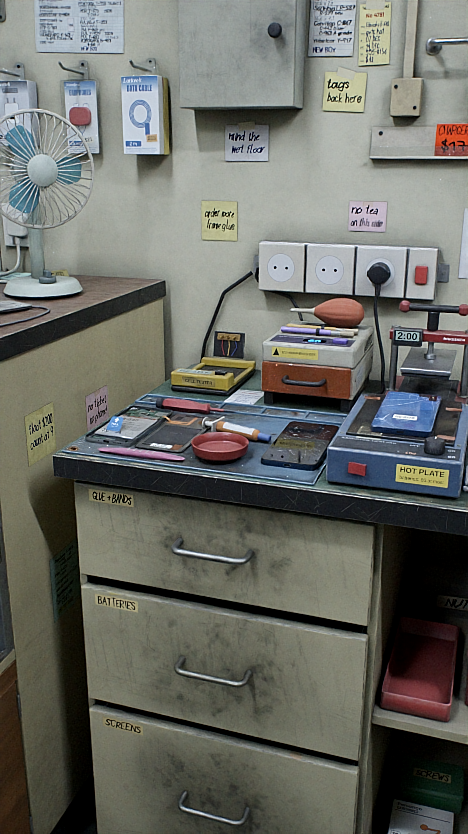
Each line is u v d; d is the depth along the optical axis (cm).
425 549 146.7
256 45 125.8
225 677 110.1
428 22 123.1
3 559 107.4
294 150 135.5
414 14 122.1
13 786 116.6
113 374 133.2
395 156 129.2
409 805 131.1
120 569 110.2
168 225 147.0
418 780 136.4
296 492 95.2
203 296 149.1
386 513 92.3
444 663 118.0
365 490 94.4
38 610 117.8
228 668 109.4
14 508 108.7
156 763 119.3
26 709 117.5
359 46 127.1
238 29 125.9
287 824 114.7
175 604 109.1
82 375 123.0
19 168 124.7
